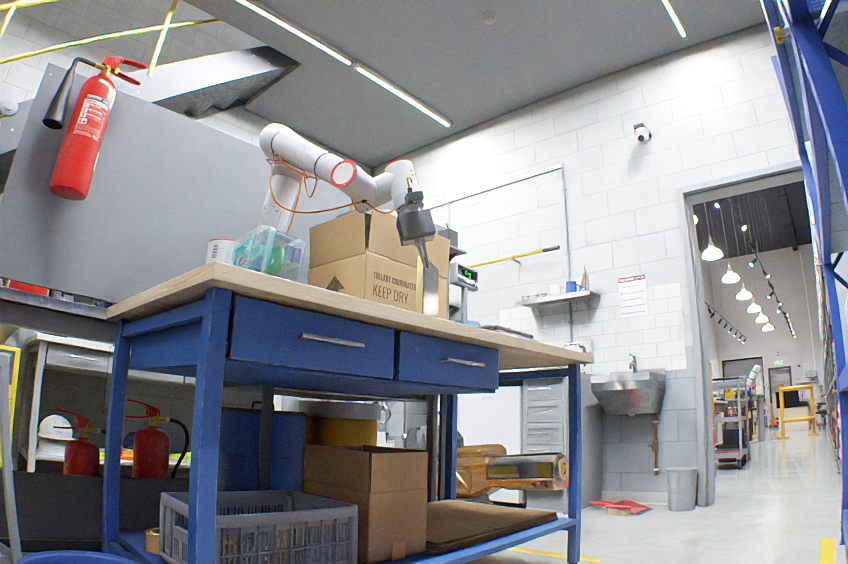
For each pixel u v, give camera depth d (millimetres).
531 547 2138
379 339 1248
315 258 1777
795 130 1866
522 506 3227
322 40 3744
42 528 1386
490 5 3385
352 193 1355
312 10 3444
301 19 3532
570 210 4045
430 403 2469
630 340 3489
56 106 1218
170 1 4131
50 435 2543
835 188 1291
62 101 1233
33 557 712
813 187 1957
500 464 2704
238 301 978
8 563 775
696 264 3291
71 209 1323
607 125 3968
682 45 3595
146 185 1520
